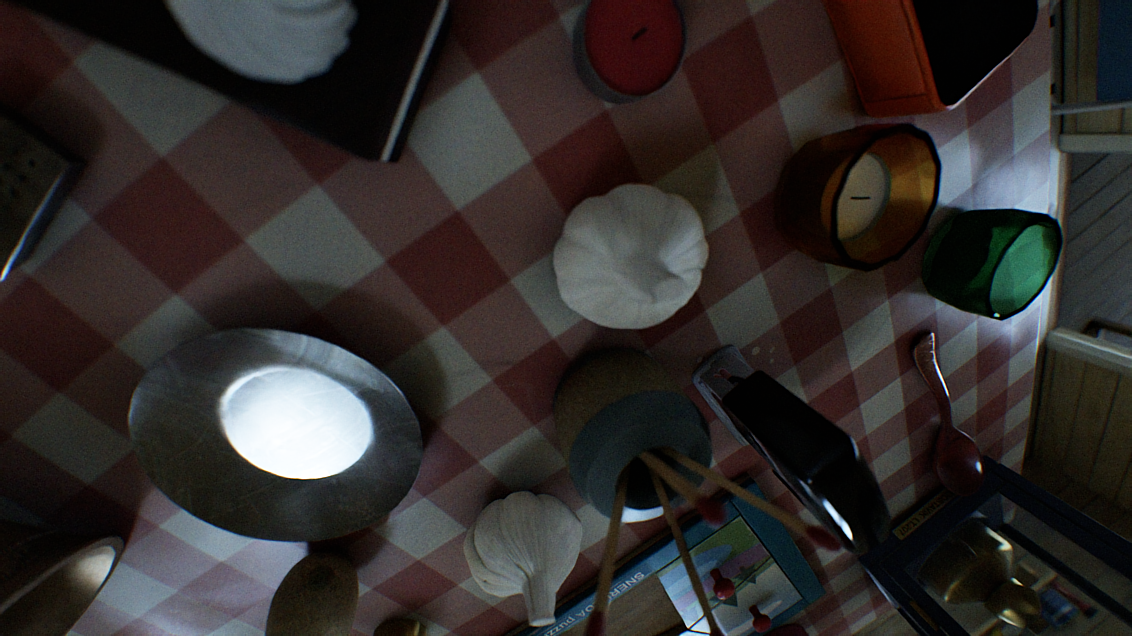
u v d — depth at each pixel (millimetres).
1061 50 1062
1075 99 1085
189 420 138
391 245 139
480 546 167
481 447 182
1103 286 1585
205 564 172
